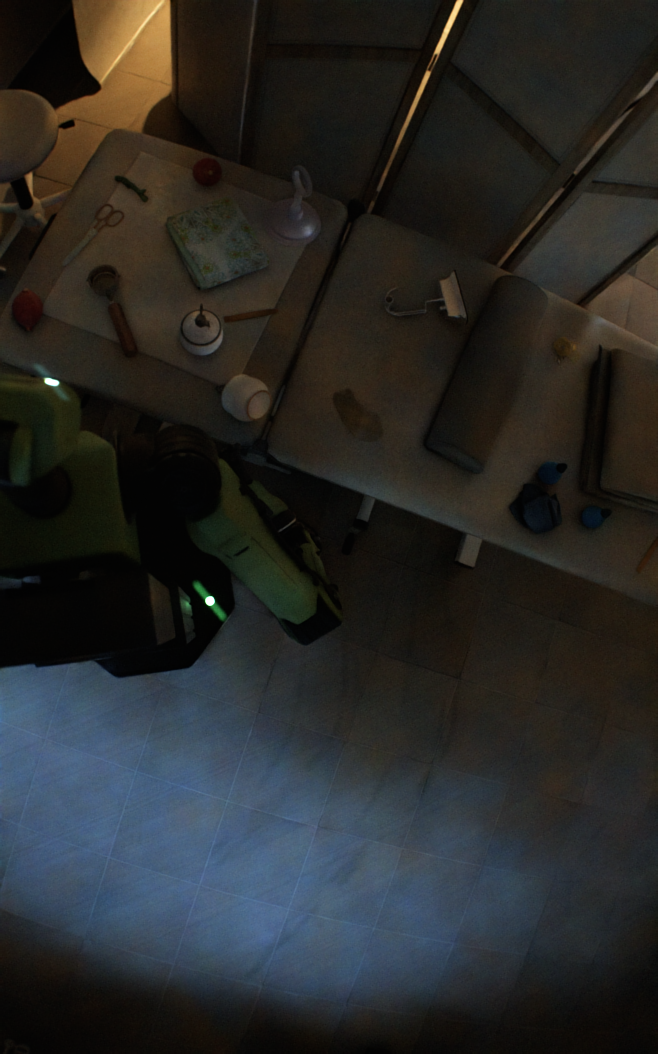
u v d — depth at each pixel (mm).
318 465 1469
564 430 1598
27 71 2126
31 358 1367
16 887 1815
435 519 1540
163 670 1768
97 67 2143
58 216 1420
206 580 1821
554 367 1615
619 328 1685
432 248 1592
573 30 1099
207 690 2023
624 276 2551
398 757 2114
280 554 963
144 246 1445
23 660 703
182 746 1985
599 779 2245
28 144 1591
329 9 1216
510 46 1237
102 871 1880
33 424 571
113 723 1952
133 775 1942
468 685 2191
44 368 1376
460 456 1474
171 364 1423
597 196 1492
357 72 1435
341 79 1454
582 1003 2124
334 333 1510
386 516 2208
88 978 1815
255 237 1457
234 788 1999
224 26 1641
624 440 1530
